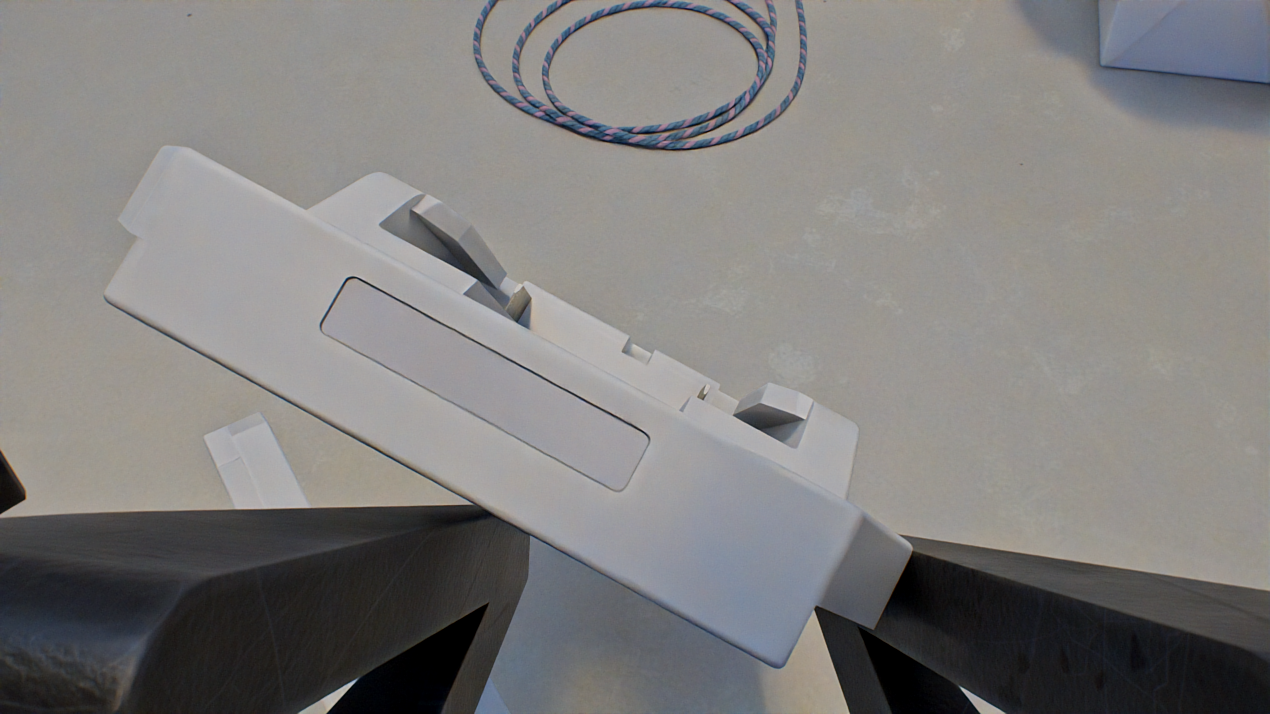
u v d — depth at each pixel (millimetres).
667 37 449
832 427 131
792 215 372
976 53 434
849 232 365
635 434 76
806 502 75
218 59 449
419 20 464
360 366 76
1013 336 331
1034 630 63
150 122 420
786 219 370
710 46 443
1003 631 68
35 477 307
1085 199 372
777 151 396
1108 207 369
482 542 94
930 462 300
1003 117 405
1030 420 309
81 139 414
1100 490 292
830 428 130
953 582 76
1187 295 340
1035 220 366
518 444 76
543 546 286
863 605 81
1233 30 396
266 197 78
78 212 385
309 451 310
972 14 453
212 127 417
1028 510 289
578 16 462
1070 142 394
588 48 445
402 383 76
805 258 357
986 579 71
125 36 463
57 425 319
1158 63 417
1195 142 391
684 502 75
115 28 468
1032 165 386
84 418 321
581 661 264
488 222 374
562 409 76
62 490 303
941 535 285
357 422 76
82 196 391
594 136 402
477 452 75
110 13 476
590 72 433
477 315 77
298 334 76
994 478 296
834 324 337
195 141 411
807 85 423
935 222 367
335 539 64
